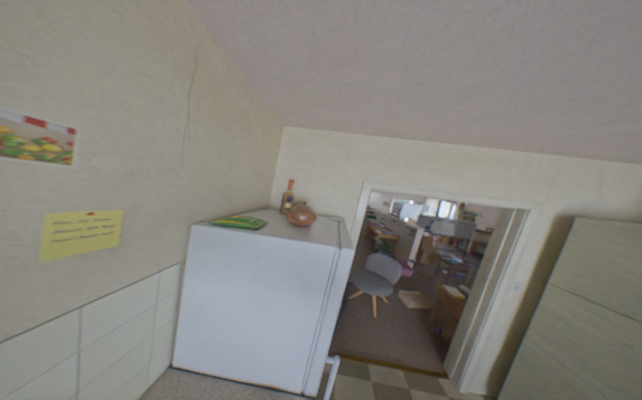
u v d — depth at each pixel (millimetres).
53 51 242
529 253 1086
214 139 569
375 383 1198
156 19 346
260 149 888
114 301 387
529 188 1044
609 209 1021
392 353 1450
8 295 253
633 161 954
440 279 3042
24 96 229
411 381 1243
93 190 315
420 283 2789
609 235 817
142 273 439
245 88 661
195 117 482
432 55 447
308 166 1140
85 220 313
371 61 493
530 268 1096
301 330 550
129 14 307
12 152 229
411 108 712
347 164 1117
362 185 1124
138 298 439
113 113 317
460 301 1488
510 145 956
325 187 1146
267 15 399
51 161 261
